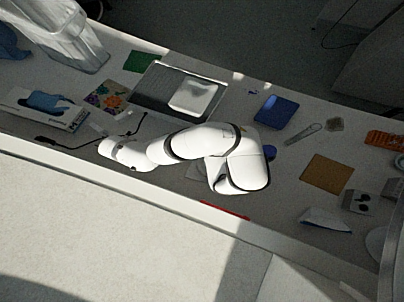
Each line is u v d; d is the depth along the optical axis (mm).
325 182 967
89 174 705
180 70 965
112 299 621
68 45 1115
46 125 1014
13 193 683
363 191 917
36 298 623
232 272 639
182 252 648
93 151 988
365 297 517
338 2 1972
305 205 946
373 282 651
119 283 628
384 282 332
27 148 723
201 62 1115
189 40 2204
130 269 636
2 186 688
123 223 665
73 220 665
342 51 2196
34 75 1075
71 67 1088
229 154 480
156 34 2212
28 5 1158
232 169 494
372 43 1849
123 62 1105
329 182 967
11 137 731
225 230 670
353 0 1940
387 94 1893
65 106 970
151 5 2287
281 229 920
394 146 998
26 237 654
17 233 657
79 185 691
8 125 1011
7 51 1056
